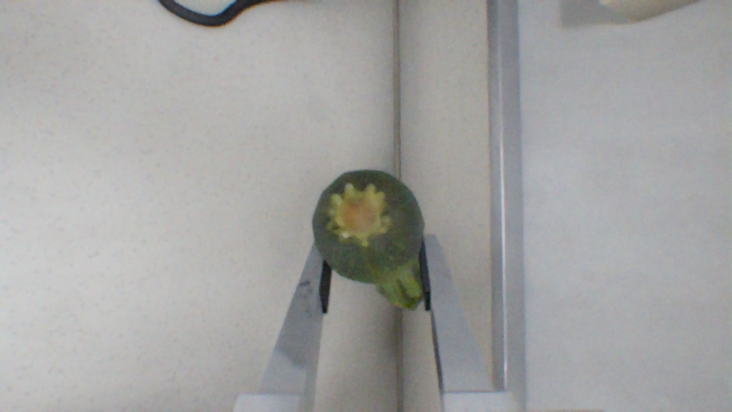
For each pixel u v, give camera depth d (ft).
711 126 0.674
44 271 0.768
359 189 0.480
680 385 0.703
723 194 0.661
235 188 0.954
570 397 0.854
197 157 0.914
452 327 0.491
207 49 0.931
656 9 0.708
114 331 0.823
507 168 0.919
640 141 0.757
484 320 0.949
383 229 0.461
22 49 0.761
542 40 0.912
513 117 0.934
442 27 1.061
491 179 0.932
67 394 0.780
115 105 0.836
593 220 0.822
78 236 0.797
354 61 1.128
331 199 0.479
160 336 0.865
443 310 0.512
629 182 0.771
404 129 1.172
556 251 0.883
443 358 0.459
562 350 0.869
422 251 0.604
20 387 0.745
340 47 1.107
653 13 0.722
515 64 0.943
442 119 1.058
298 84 1.042
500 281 0.910
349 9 1.124
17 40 0.757
